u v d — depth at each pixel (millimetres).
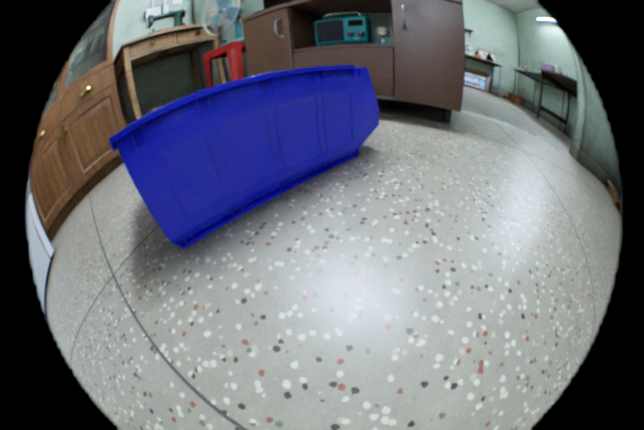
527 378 80
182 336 171
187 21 976
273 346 173
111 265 245
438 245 253
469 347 143
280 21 635
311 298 215
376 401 124
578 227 207
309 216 319
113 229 332
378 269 237
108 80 492
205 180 268
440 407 104
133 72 804
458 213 296
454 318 173
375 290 216
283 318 198
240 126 268
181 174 236
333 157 420
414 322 180
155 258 264
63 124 276
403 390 128
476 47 2722
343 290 220
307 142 365
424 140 536
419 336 167
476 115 881
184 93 1354
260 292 223
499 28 1978
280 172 352
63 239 310
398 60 604
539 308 140
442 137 560
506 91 2973
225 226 315
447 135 577
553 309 126
